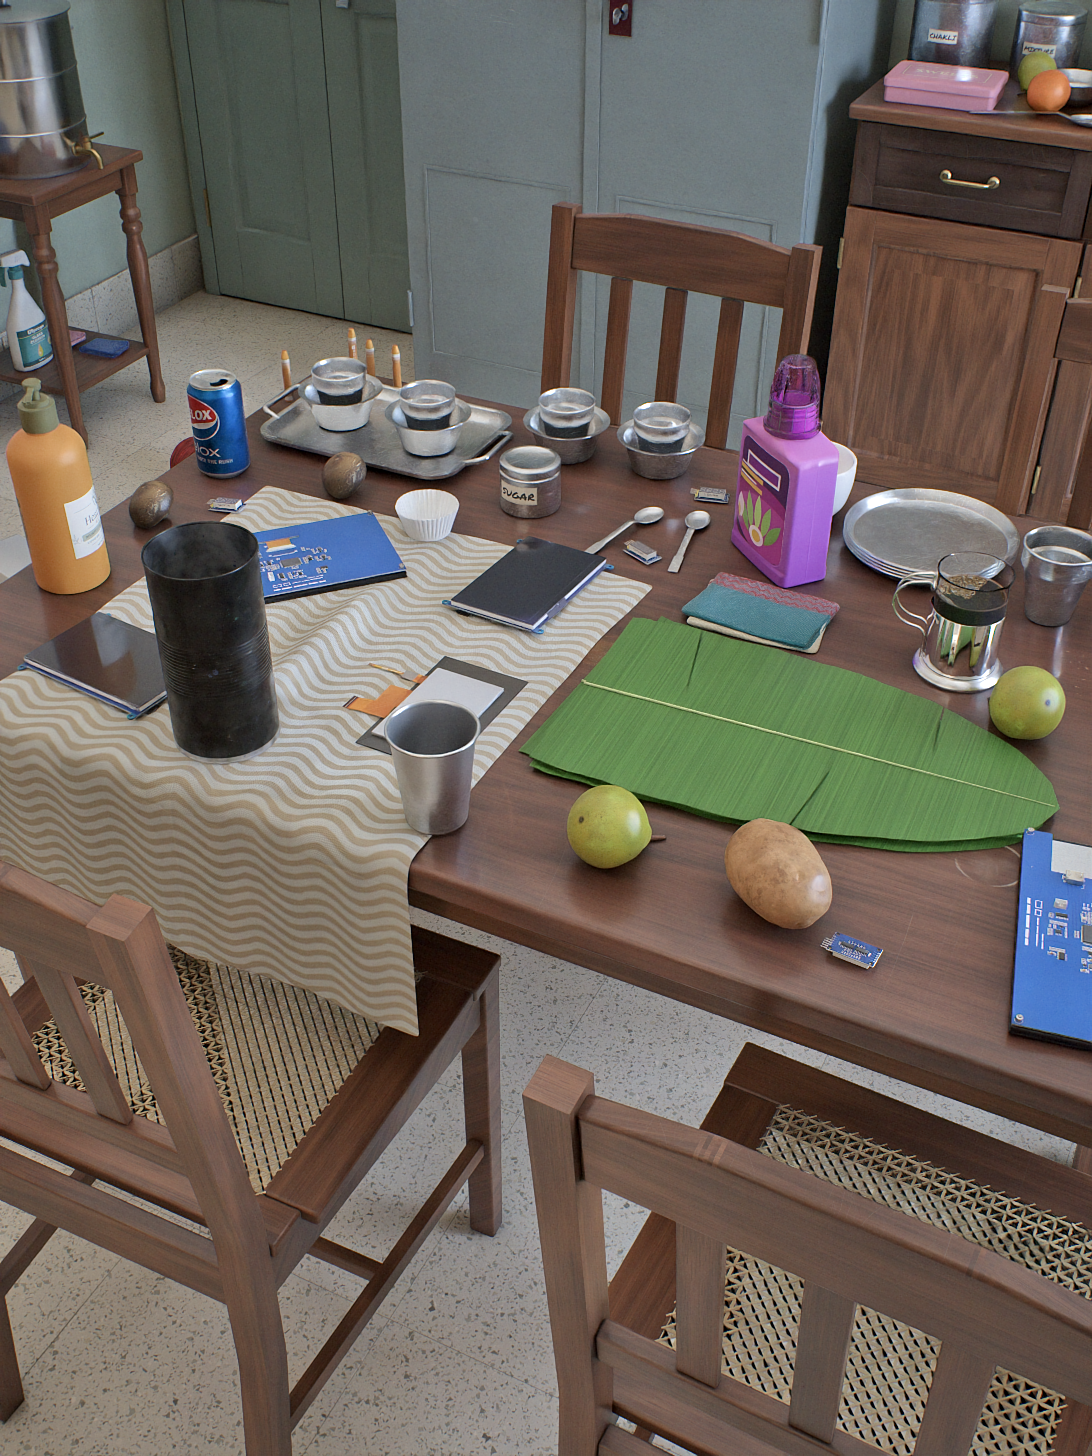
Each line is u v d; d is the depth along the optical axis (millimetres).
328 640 1576
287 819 1369
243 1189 1284
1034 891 1281
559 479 1800
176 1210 1403
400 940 1374
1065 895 1278
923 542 1736
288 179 4043
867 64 3101
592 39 2982
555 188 3189
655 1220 1388
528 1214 1935
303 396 1958
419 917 2359
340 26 3734
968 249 2943
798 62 2837
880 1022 1183
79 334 3732
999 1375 1273
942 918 1274
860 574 1708
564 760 1423
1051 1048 1163
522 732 1475
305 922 1427
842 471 1811
